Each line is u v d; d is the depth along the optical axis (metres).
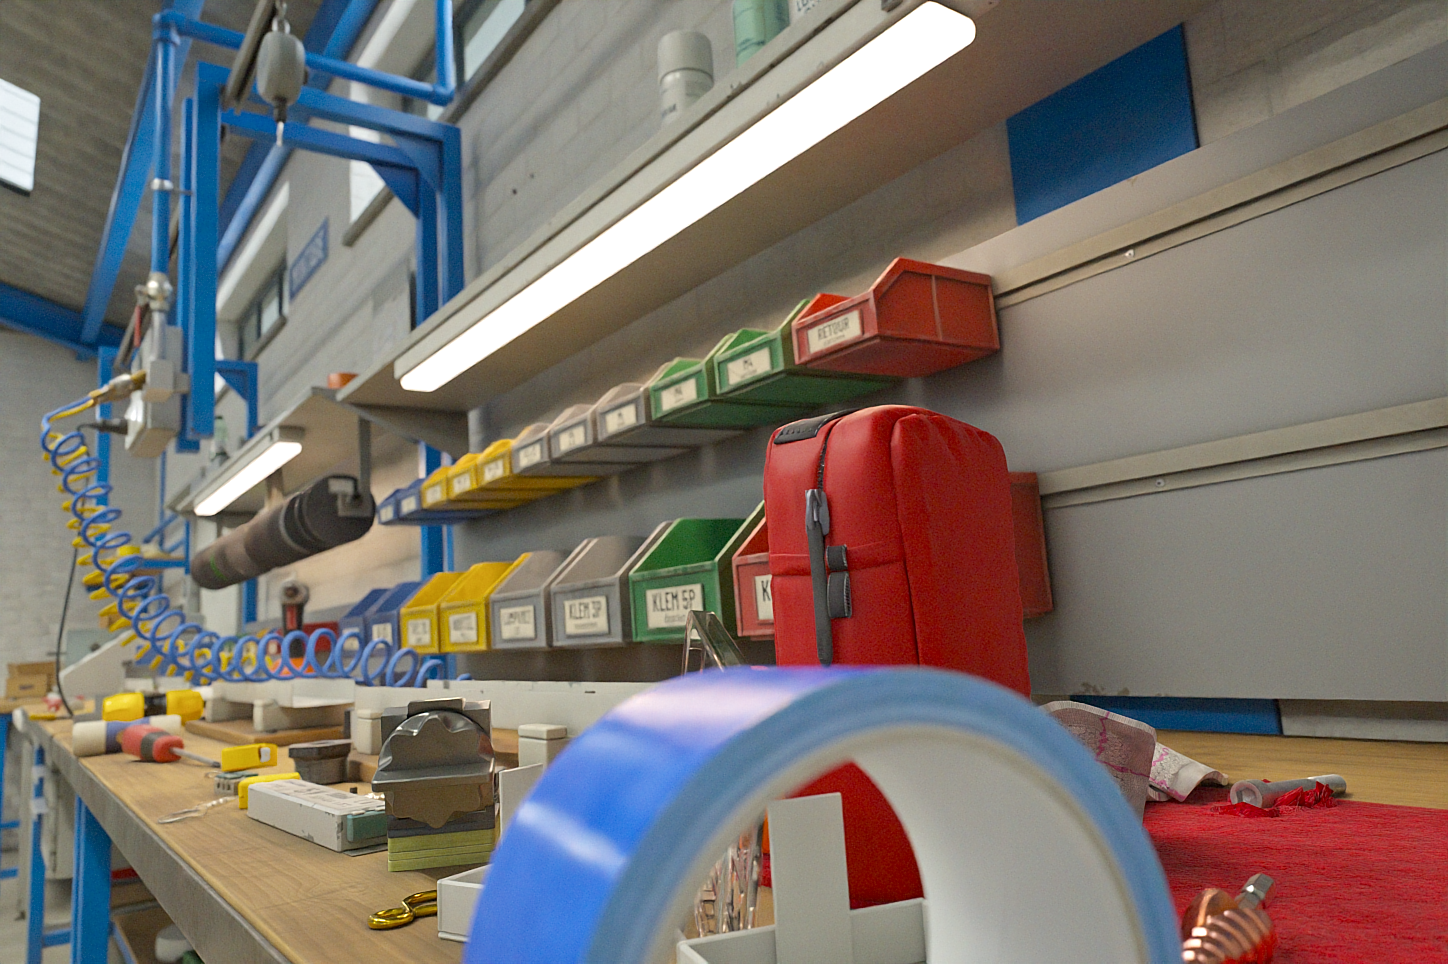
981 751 0.136
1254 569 0.727
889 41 0.750
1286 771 0.586
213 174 1.850
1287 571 0.708
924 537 0.332
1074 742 0.144
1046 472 0.874
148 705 1.614
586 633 1.052
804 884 0.279
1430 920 0.295
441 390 1.872
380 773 0.450
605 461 1.357
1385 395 0.662
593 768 0.144
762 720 0.123
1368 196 0.675
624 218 1.073
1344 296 0.685
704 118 0.938
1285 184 0.712
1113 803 0.146
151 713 1.614
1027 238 0.900
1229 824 0.439
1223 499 0.747
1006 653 0.374
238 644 1.327
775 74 0.855
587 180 1.765
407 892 0.426
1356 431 0.669
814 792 0.331
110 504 6.297
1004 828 0.158
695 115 0.944
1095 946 0.149
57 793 2.862
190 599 4.472
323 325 3.202
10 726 4.374
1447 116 0.633
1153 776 0.494
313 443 2.555
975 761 0.143
